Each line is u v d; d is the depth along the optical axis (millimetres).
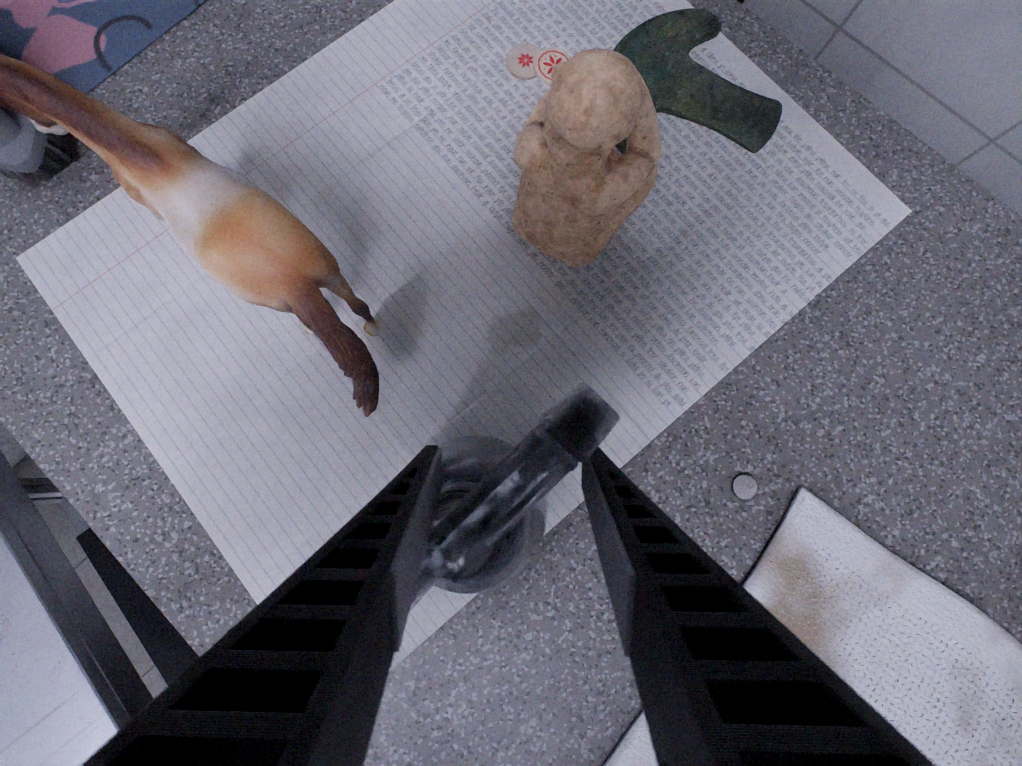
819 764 57
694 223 371
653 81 392
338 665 68
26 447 341
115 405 346
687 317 358
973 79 377
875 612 319
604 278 363
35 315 358
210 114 389
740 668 68
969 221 373
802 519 327
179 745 59
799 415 346
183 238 247
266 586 324
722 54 398
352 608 80
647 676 82
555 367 351
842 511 334
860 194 376
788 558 323
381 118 387
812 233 370
